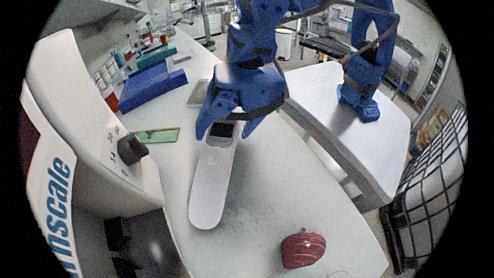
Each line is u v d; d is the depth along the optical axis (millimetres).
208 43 2754
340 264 83
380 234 559
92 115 63
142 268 78
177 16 3446
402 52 681
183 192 161
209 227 118
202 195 134
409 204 385
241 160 189
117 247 81
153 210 132
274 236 124
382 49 89
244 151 198
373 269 56
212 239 124
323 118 196
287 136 210
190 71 373
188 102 263
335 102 221
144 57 532
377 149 151
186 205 150
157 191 135
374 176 127
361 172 146
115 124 97
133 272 61
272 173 175
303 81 264
